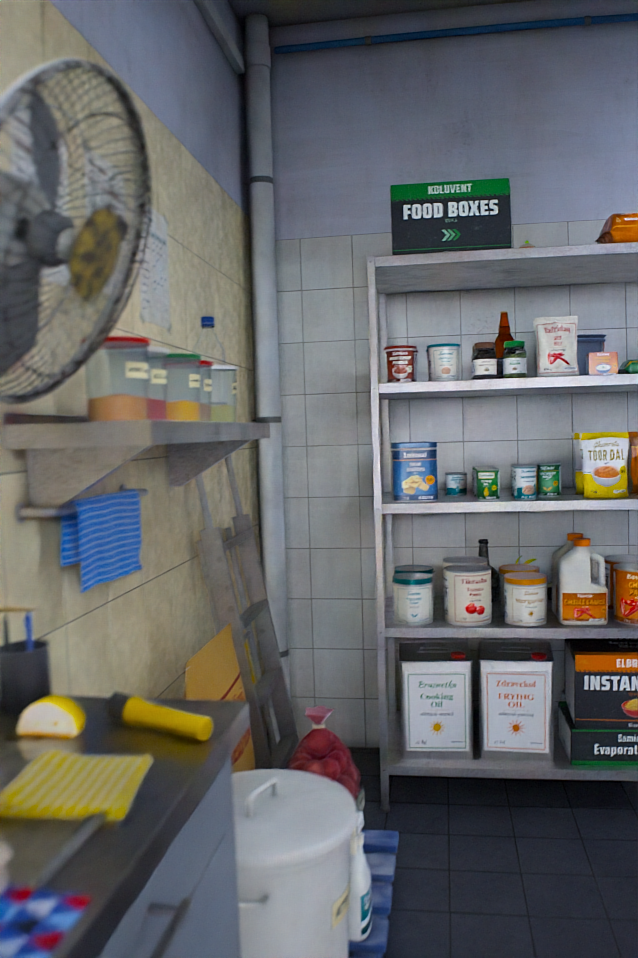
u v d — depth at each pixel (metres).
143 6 1.909
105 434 1.241
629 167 2.749
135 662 1.797
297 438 3.008
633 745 2.406
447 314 2.888
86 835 0.755
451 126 2.841
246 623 2.230
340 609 3.024
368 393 2.953
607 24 2.728
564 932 1.849
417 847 2.282
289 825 1.365
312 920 1.320
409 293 2.905
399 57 2.854
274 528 2.932
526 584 2.421
